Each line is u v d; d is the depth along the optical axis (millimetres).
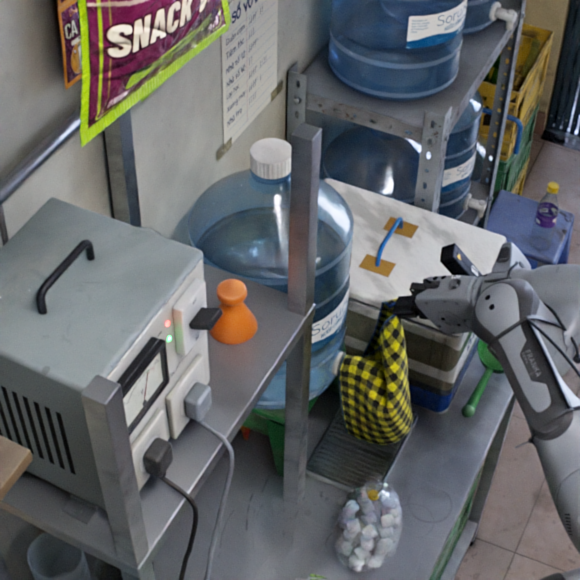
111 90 413
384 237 2015
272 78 1982
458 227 2041
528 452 2953
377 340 1852
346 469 1912
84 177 1472
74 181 1450
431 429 2010
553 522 2782
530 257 2908
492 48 2196
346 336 2005
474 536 2693
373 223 2043
